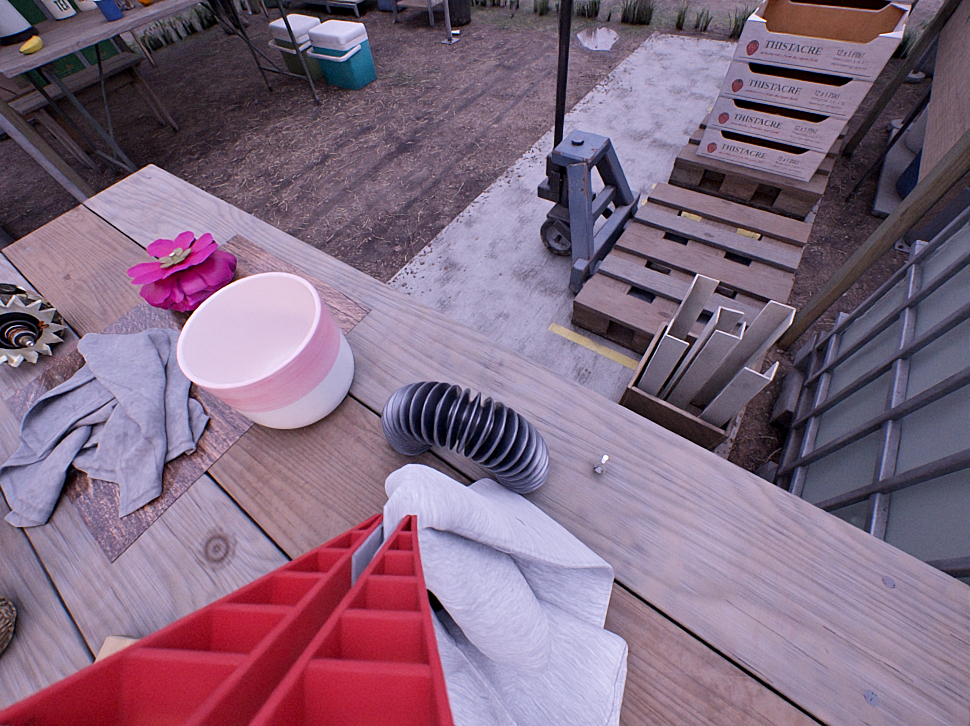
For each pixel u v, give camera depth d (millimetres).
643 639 308
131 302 590
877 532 535
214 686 59
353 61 2723
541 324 1483
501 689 258
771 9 1517
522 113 2429
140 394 442
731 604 315
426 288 1645
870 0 1562
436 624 191
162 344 508
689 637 306
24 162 2744
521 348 1429
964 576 389
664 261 1414
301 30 2791
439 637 207
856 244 1570
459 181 2074
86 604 359
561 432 411
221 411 464
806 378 1029
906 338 698
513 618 188
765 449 1151
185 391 467
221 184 2294
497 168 2111
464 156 2212
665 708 284
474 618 161
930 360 629
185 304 535
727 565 330
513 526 210
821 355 1055
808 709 276
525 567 332
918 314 725
